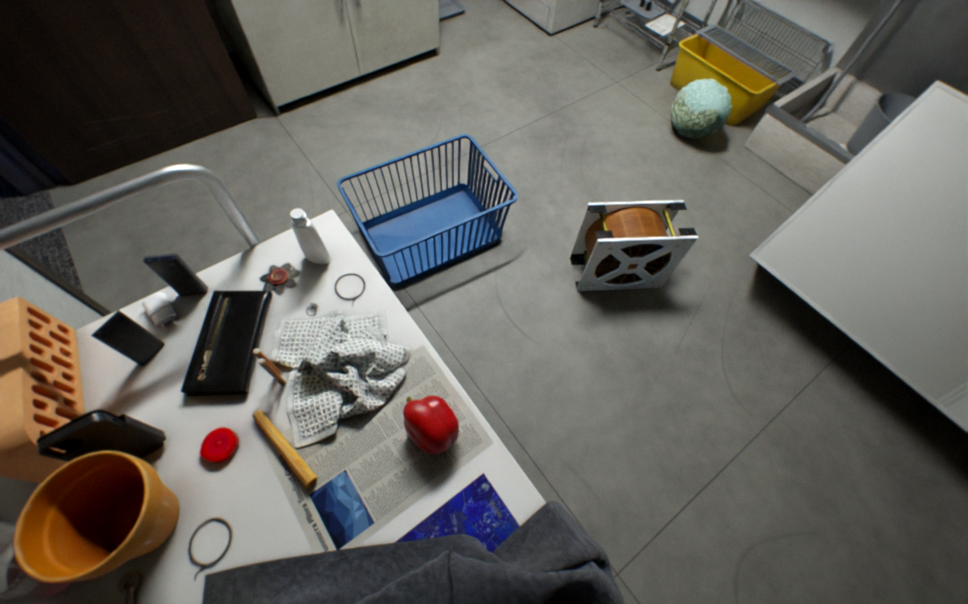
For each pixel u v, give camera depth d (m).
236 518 0.652
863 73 2.375
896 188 1.540
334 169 2.250
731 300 1.956
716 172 2.356
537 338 1.823
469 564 0.600
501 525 0.661
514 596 0.578
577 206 2.194
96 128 2.010
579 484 1.547
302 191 2.167
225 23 2.316
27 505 0.536
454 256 1.948
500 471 0.700
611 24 3.038
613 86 2.692
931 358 1.514
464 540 0.640
